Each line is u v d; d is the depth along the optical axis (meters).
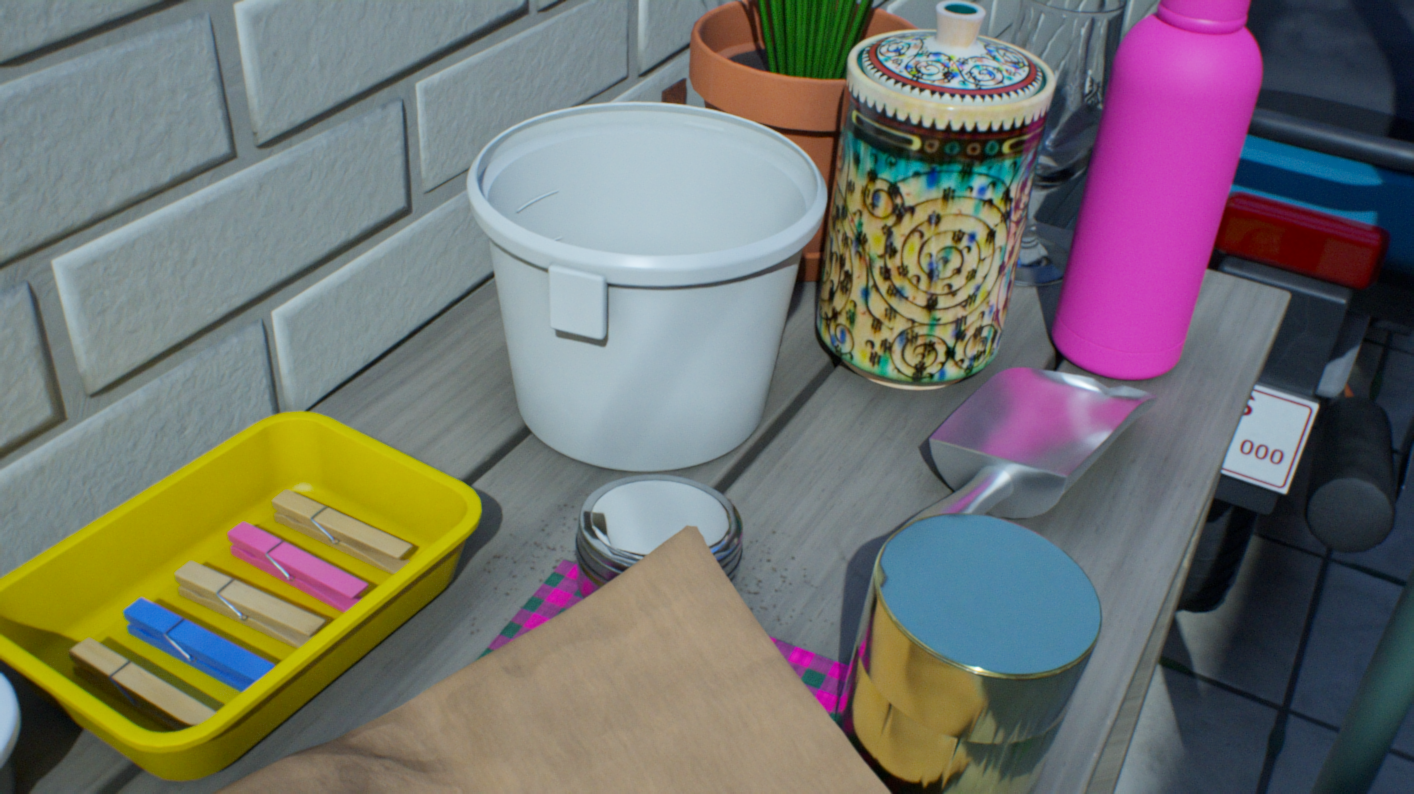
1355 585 1.796
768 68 0.833
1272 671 1.662
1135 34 0.690
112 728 0.484
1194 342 0.808
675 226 0.752
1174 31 0.675
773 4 0.778
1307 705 1.619
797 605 0.610
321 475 0.645
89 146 0.547
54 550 0.556
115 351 0.591
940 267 0.694
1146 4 2.408
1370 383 2.193
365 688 0.558
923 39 0.686
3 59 0.503
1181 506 0.681
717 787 0.517
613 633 0.545
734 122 0.719
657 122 0.732
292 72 0.631
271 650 0.566
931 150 0.660
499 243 0.618
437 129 0.744
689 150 0.730
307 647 0.520
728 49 0.854
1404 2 1.267
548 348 0.646
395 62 0.693
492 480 0.670
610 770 0.513
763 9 0.788
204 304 0.629
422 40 0.706
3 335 0.539
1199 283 0.746
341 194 0.688
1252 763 1.544
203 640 0.552
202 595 0.584
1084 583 0.505
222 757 0.508
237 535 0.604
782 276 0.643
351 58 0.663
